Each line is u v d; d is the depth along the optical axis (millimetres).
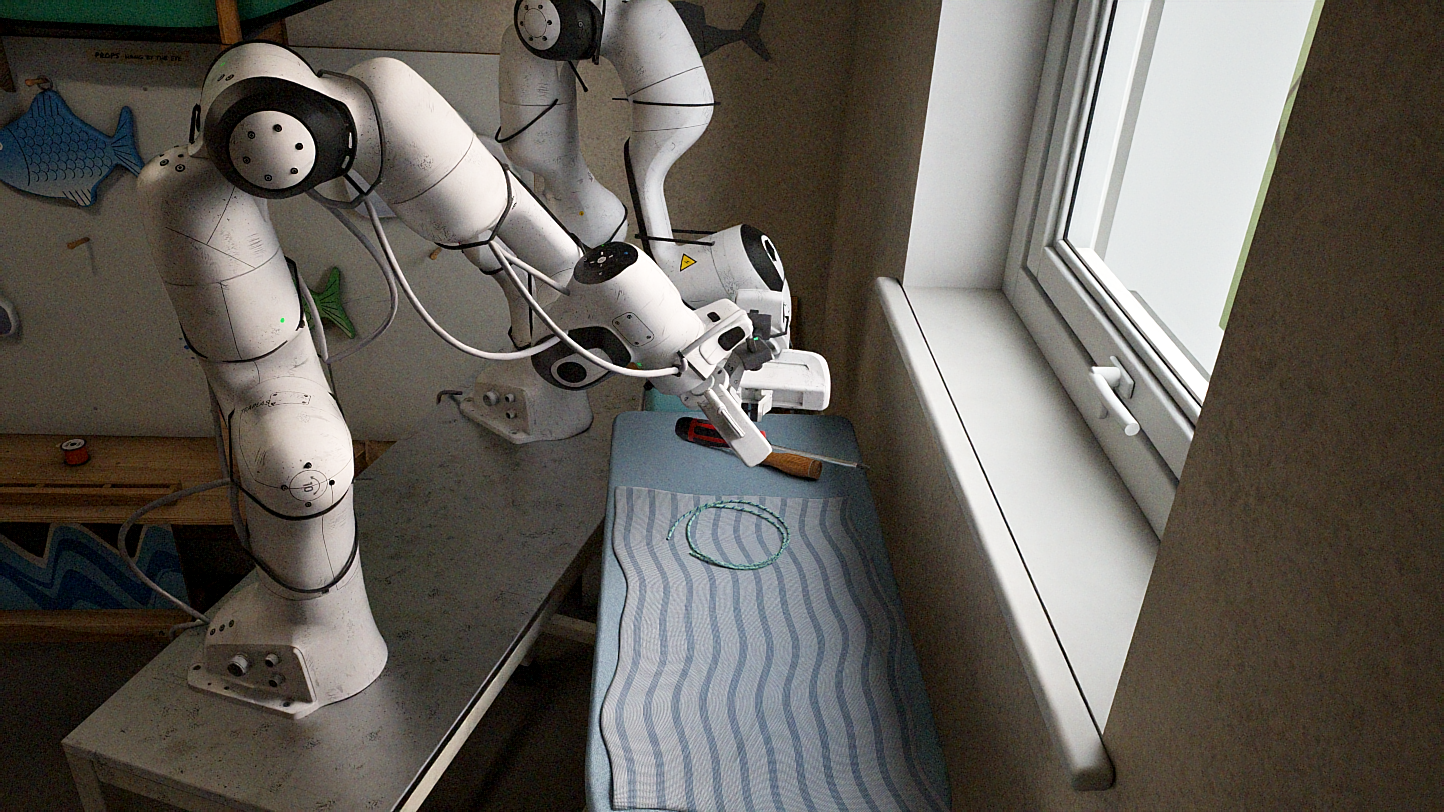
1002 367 1479
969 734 1296
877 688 1262
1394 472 564
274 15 1930
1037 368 1481
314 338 2415
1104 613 1052
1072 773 890
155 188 987
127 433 2513
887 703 1242
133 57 2109
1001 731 1179
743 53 2181
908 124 1680
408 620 1417
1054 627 1032
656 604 1369
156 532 2446
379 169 1041
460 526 1593
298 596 1226
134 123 2171
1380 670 572
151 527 2439
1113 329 1321
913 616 1582
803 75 2207
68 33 2113
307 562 1205
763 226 2361
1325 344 624
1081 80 1434
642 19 1437
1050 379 1456
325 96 968
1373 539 579
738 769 1151
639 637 1316
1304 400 643
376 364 2452
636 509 1539
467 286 2369
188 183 988
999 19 1506
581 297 1178
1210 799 741
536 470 1726
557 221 1261
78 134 2152
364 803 1170
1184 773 777
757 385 1437
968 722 1301
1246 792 696
